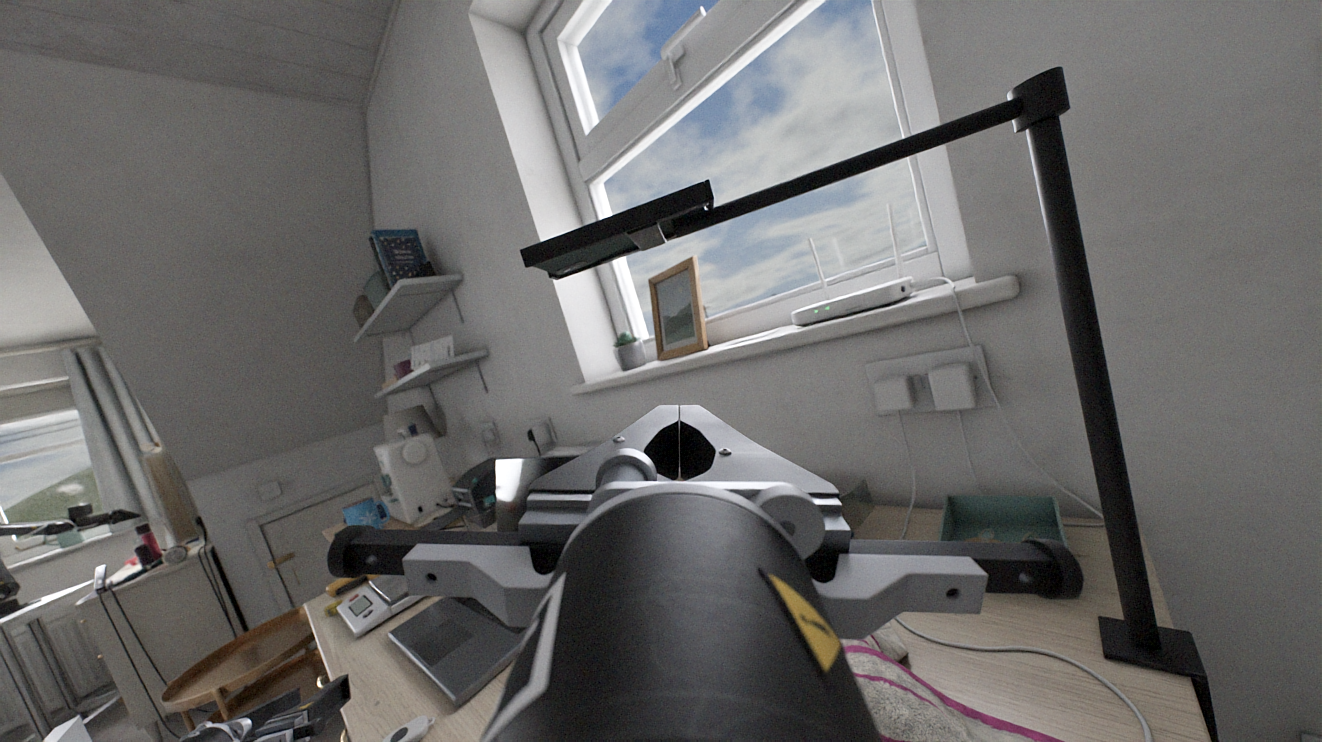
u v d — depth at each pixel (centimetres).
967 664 37.5
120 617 190.8
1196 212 40.3
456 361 142.7
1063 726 30.7
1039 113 29.2
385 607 80.1
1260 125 36.8
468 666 56.6
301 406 229.6
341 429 257.8
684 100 91.4
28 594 240.5
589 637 5.1
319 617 92.3
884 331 61.6
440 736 48.1
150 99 128.9
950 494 61.7
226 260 166.7
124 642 190.6
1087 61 42.3
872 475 68.7
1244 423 41.9
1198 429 44.0
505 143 110.7
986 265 51.9
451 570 9.8
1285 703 45.1
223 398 199.4
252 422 216.6
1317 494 40.1
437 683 55.4
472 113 117.1
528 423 144.1
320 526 247.3
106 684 254.5
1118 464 31.9
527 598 8.8
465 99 117.5
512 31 115.2
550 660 5.1
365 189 183.7
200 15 114.4
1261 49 35.8
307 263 186.9
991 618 41.3
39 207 127.8
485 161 119.2
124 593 192.5
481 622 66.6
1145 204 42.3
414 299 154.6
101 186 133.3
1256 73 36.3
